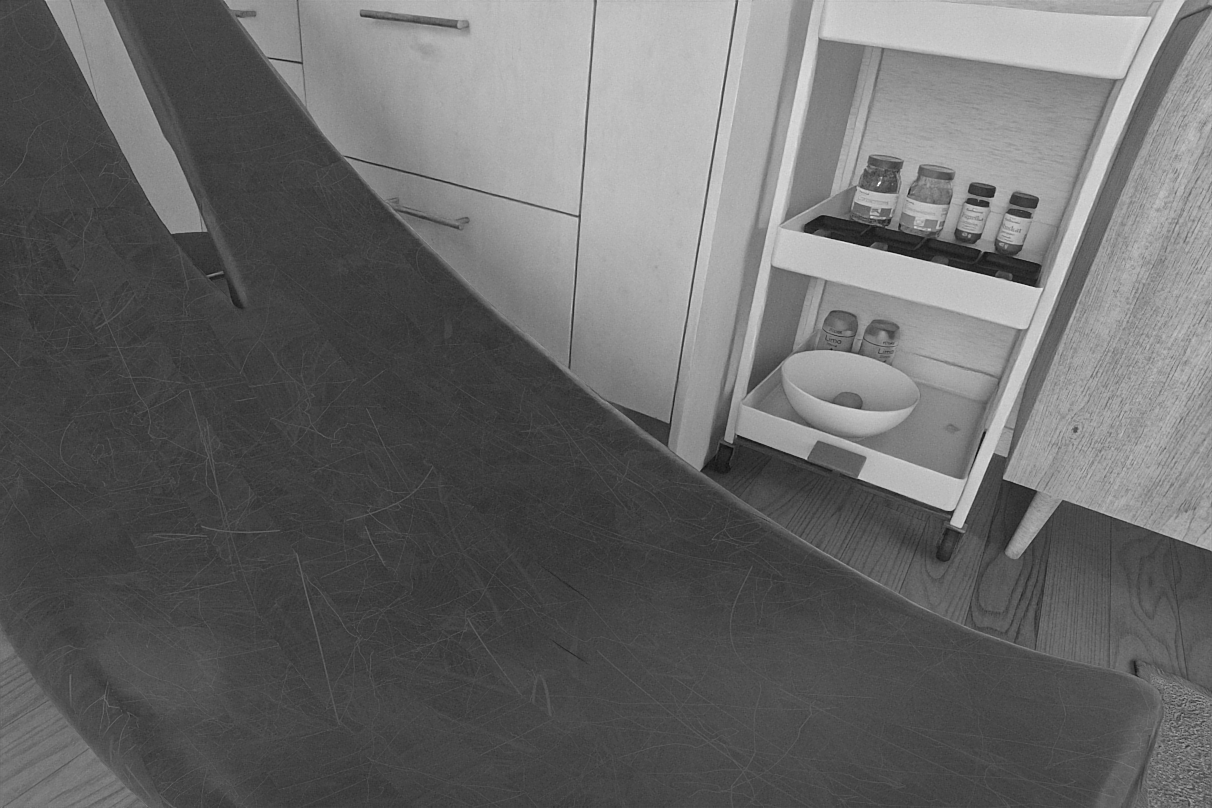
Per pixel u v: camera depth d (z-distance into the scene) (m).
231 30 0.783
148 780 0.314
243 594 0.435
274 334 0.625
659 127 0.994
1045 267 1.036
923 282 1.013
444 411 0.613
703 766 0.315
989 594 1.121
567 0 0.992
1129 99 0.832
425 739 0.355
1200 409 0.932
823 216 1.255
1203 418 0.934
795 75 1.078
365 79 1.233
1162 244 0.886
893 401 1.303
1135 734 0.274
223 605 0.424
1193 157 0.841
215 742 0.333
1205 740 0.903
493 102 1.118
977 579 1.149
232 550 0.462
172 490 0.488
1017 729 0.290
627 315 1.140
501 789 0.321
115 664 0.366
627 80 0.992
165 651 0.384
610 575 0.476
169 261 0.640
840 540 1.204
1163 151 0.852
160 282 0.621
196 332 0.598
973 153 1.319
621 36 0.973
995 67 1.249
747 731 0.331
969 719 0.303
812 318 1.532
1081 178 1.194
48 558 0.417
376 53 1.199
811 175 1.314
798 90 1.020
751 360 1.226
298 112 0.780
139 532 0.454
